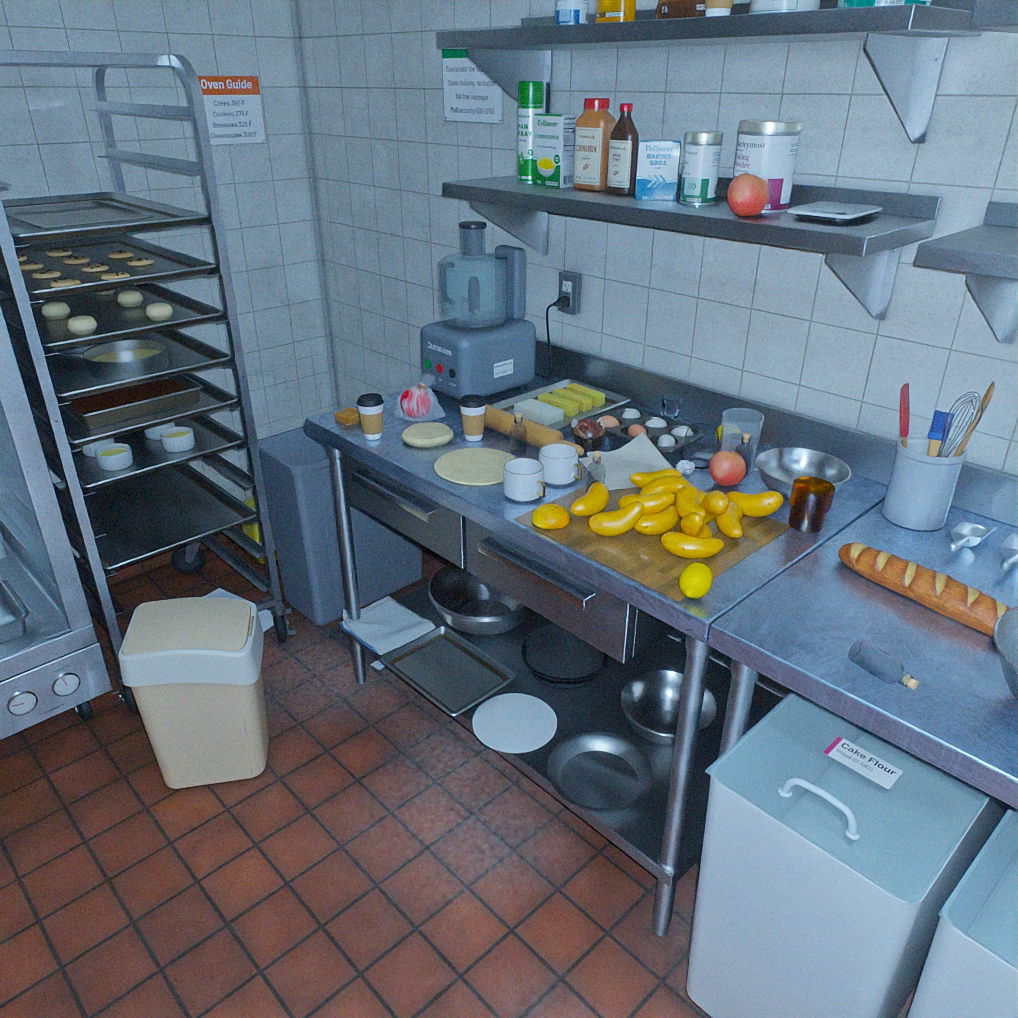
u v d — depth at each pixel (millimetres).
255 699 2122
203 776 2181
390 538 2915
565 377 2425
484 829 2076
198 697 2048
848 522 1658
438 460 1907
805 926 1281
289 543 2761
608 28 1633
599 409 2213
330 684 2572
